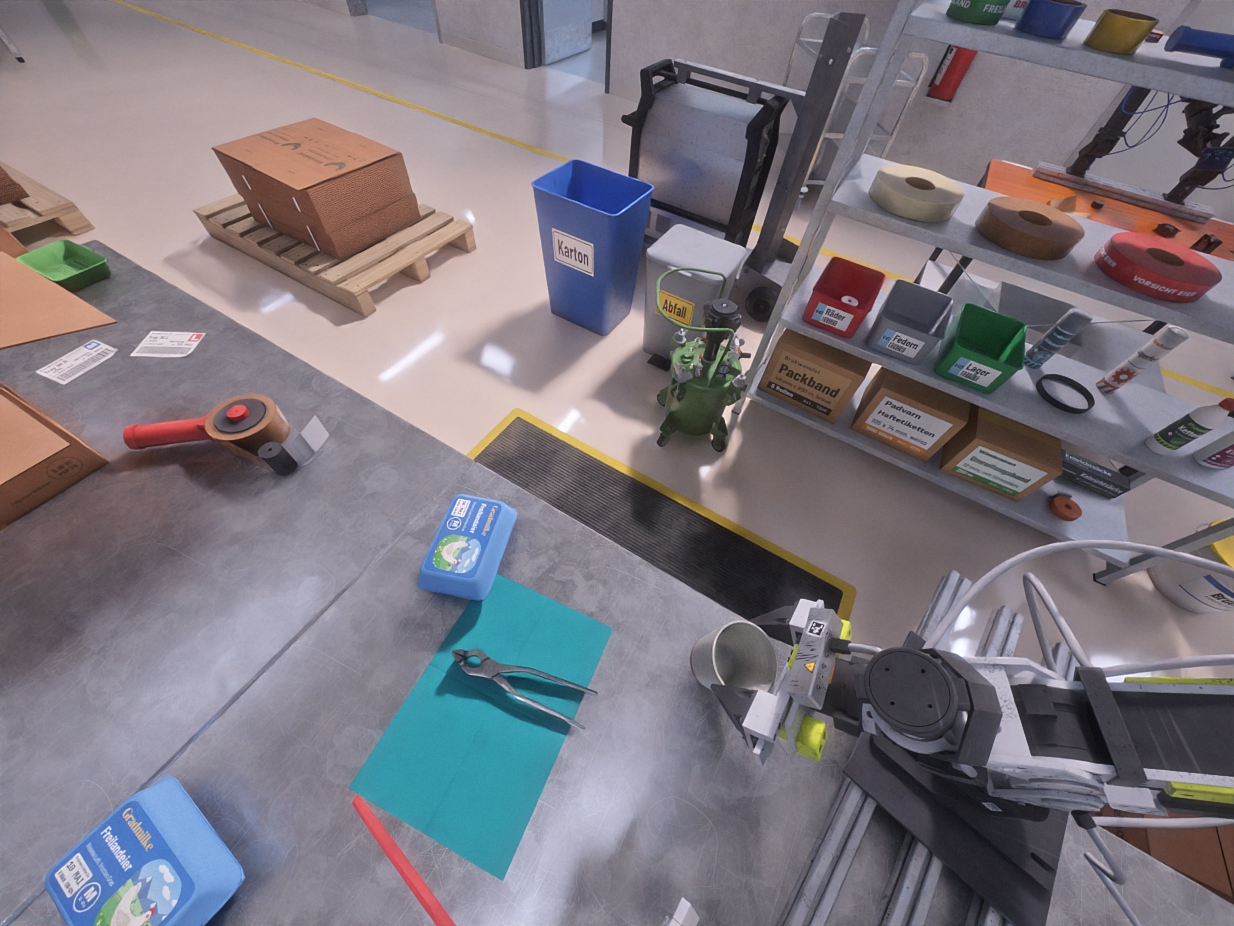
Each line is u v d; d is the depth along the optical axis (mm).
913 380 1674
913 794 542
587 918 485
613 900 494
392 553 703
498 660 625
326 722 568
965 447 1627
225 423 752
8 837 486
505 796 539
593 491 1718
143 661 592
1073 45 914
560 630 655
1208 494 1298
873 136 2918
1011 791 458
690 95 2113
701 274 1740
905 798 539
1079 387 1490
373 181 2190
